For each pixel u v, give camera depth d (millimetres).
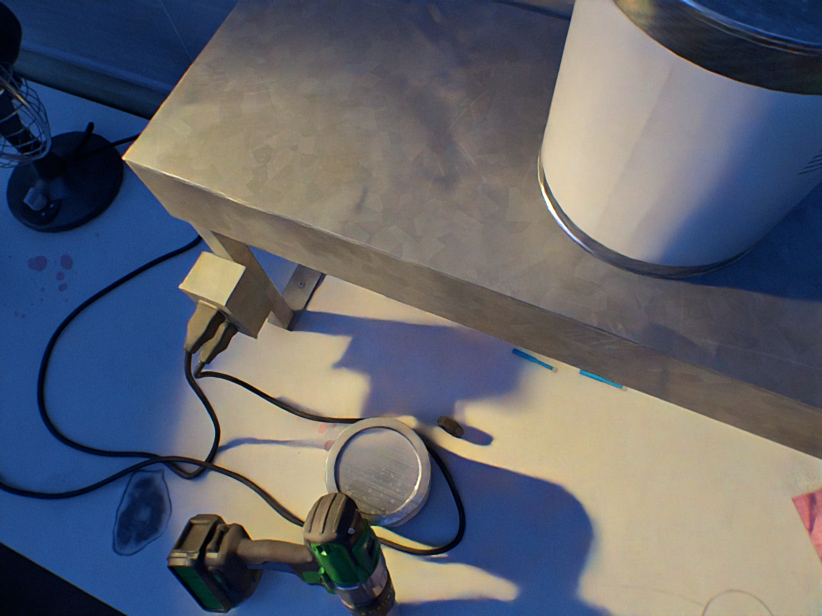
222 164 421
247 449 728
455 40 457
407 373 756
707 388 370
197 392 633
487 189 401
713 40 210
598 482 691
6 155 786
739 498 675
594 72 273
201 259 595
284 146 425
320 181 411
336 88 444
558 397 734
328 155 419
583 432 715
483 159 411
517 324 405
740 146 246
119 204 885
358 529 524
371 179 409
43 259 854
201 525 609
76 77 968
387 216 397
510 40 454
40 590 1533
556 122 340
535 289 370
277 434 734
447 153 414
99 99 1000
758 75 213
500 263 378
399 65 449
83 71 972
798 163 255
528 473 700
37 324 812
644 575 649
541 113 424
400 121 428
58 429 751
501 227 389
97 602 1516
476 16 466
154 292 822
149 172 432
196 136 433
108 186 877
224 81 453
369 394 748
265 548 575
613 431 714
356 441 608
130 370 778
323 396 750
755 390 344
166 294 820
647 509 676
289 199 406
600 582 649
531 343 427
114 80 960
